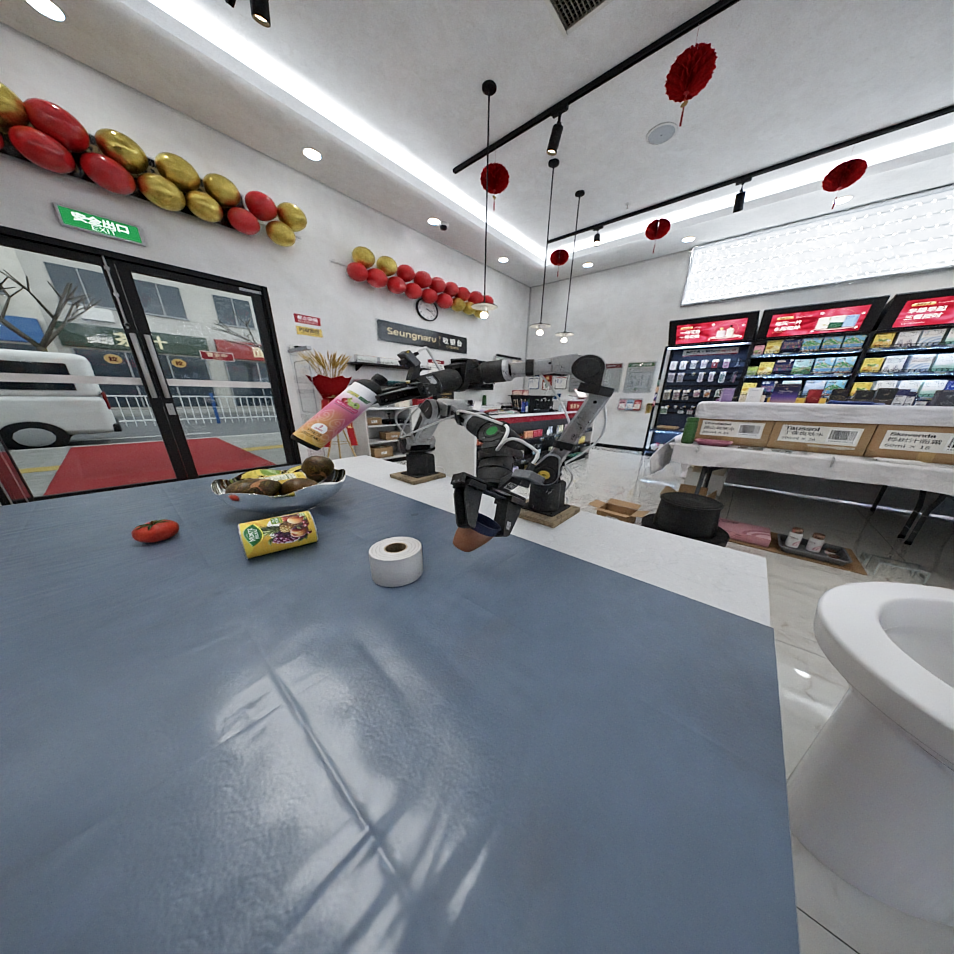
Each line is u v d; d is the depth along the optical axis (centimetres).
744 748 24.3
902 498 244.6
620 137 249.2
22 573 45.2
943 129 236.3
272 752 23.4
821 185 262.7
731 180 294.0
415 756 23.3
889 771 48.6
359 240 323.0
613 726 25.7
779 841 19.2
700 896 17.0
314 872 17.6
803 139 247.7
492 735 24.9
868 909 52.8
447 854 18.4
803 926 51.0
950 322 270.6
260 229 263.1
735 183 299.6
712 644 34.6
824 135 243.6
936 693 44.0
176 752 23.3
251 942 15.3
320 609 38.9
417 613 38.5
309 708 26.7
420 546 45.9
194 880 17.2
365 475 102.7
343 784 21.6
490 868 17.9
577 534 61.7
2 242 182.2
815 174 285.6
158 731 24.7
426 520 66.9
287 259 282.0
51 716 25.7
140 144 207.5
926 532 208.0
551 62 194.3
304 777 21.9
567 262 447.1
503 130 244.8
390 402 55.6
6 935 15.4
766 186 302.9
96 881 17.1
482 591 43.1
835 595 65.9
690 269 403.3
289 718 25.9
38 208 186.2
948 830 45.7
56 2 156.3
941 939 50.0
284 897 16.7
